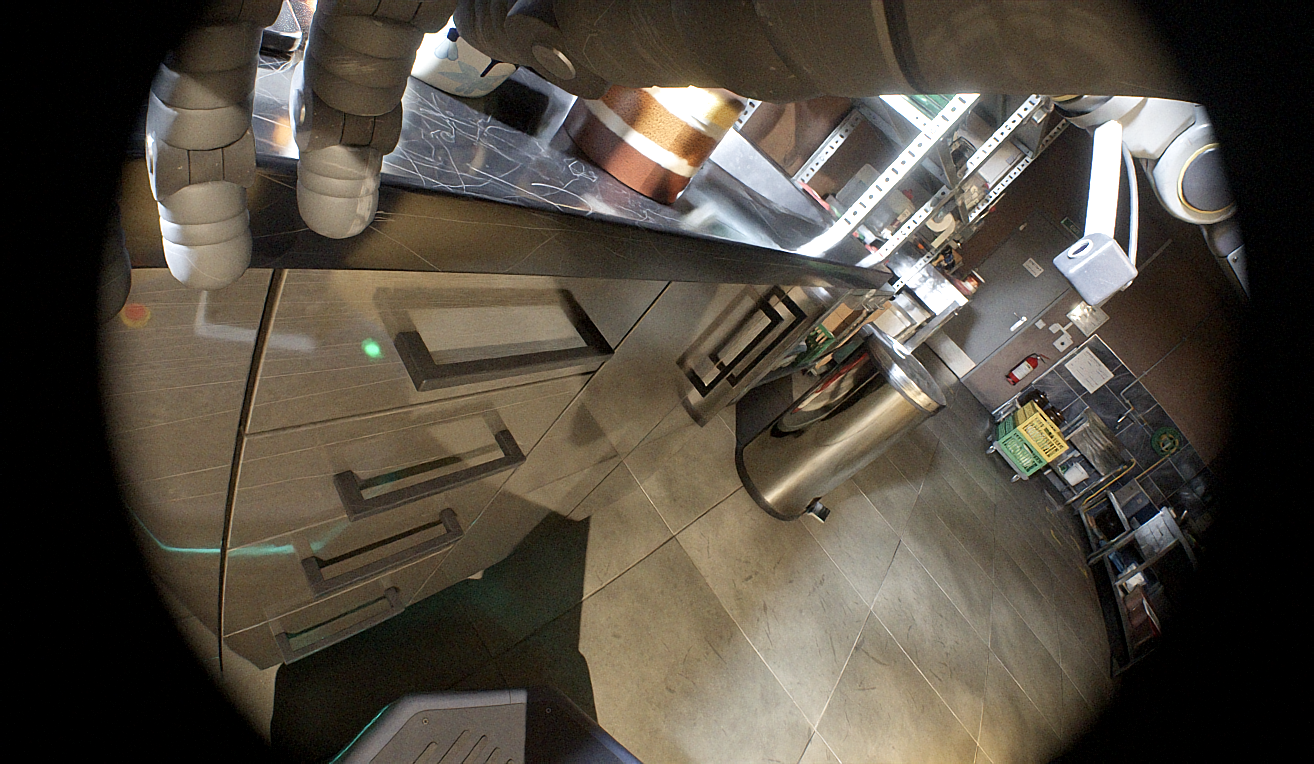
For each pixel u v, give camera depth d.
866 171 2.113
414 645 0.786
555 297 0.325
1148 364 4.981
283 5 0.165
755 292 0.580
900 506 2.385
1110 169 0.203
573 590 1.051
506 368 0.287
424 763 0.493
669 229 0.279
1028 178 5.556
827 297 0.849
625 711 0.923
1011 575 2.682
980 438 4.598
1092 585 3.705
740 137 0.941
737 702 1.085
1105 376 5.229
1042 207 5.500
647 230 0.263
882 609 1.688
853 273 0.659
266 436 0.248
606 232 0.241
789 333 0.714
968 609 2.076
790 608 1.417
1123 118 0.200
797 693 1.203
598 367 0.463
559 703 0.640
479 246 0.195
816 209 0.846
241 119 0.062
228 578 0.328
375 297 0.227
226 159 0.065
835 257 0.583
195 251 0.067
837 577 1.664
